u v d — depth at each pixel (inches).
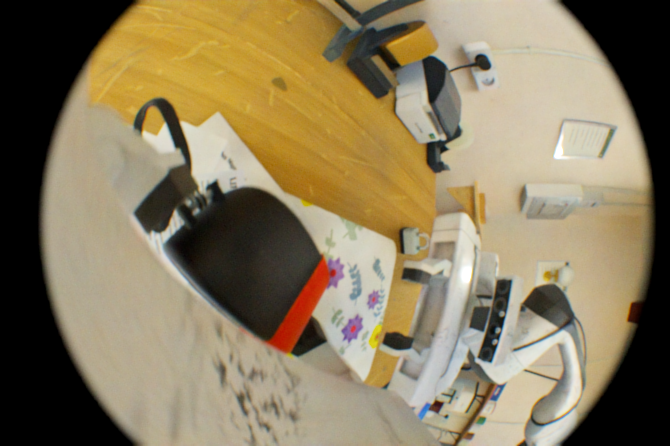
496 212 45.83
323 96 7.82
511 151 21.33
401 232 12.65
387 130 12.16
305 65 6.88
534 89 9.69
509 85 11.46
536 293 6.34
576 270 23.70
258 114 5.61
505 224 44.56
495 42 7.62
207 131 4.31
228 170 4.97
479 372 6.74
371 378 11.28
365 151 10.20
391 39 8.05
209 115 4.31
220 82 4.30
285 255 2.12
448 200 47.42
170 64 2.63
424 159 17.62
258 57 5.12
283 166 6.56
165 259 3.49
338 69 8.52
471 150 25.36
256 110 5.53
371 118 10.74
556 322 4.30
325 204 8.10
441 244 6.86
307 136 7.29
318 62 7.44
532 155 19.50
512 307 4.55
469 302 6.44
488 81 11.95
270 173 6.19
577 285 22.15
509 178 28.25
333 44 7.00
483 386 31.81
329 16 7.64
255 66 5.13
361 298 9.90
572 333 3.38
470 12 5.89
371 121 10.73
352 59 8.36
